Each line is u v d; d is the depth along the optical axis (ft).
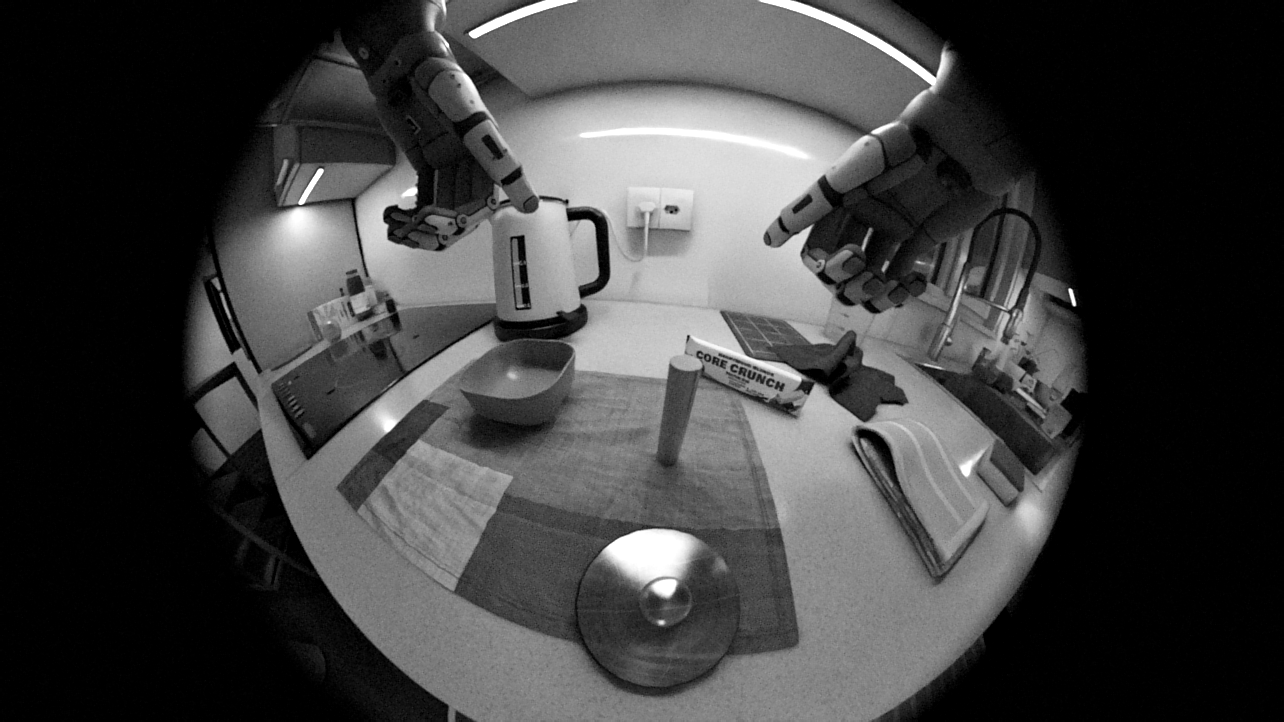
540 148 1.206
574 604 0.248
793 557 0.296
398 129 0.169
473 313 1.502
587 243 1.596
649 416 0.658
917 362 1.134
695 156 1.161
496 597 0.231
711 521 0.385
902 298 0.206
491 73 0.754
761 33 0.322
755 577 0.277
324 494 0.239
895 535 0.257
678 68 0.721
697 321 1.425
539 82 0.795
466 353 0.968
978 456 0.305
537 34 0.389
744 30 0.335
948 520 0.182
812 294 1.516
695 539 0.323
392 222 0.230
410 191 1.348
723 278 1.599
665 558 0.292
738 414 0.668
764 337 1.233
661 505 0.421
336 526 0.200
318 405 0.471
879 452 0.423
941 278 1.181
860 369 0.934
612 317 1.427
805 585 0.244
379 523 0.261
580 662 0.168
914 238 0.203
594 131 1.126
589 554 0.327
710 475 0.481
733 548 0.332
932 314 1.237
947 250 1.015
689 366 0.353
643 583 0.256
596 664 0.168
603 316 1.441
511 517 0.367
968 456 0.331
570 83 0.863
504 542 0.320
